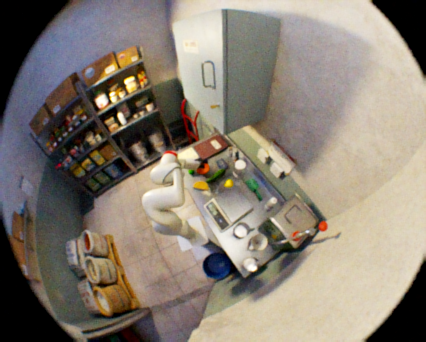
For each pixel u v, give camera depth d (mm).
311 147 604
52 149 912
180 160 902
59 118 982
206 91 641
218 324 312
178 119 2557
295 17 266
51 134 892
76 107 1062
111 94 1194
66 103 790
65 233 1079
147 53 1339
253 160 1194
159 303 1149
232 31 322
